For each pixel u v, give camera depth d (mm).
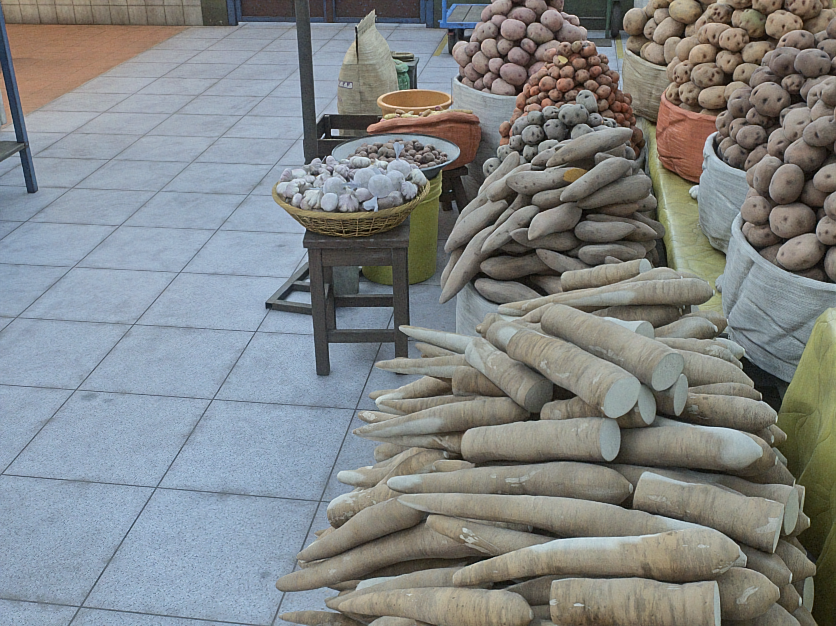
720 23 2617
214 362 2876
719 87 2580
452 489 1110
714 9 2662
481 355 1218
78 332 3063
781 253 1694
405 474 1244
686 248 2322
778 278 1681
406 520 1139
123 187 4273
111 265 3522
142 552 2134
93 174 4439
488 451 1116
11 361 2906
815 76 2075
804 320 1665
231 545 2149
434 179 3197
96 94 5749
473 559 1152
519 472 1075
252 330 3052
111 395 2722
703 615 836
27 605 1996
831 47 2124
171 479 2369
